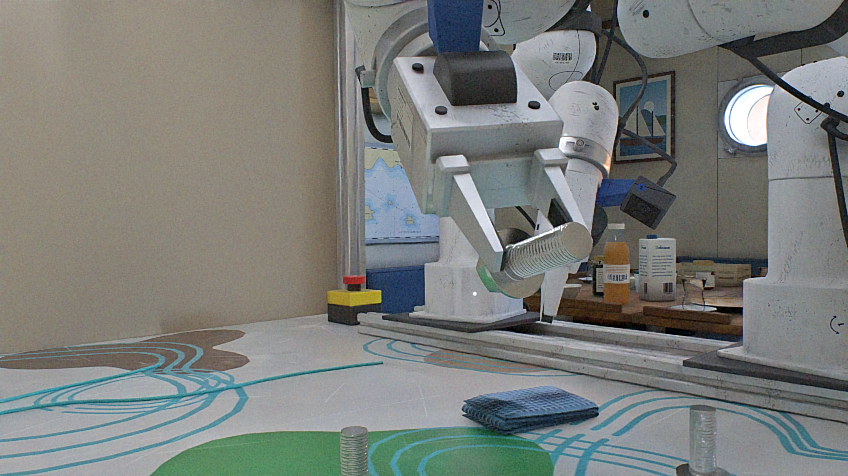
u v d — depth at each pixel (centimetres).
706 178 322.7
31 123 92.7
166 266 105.9
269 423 58.0
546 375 74.8
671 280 202.1
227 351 90.8
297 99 122.1
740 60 309.8
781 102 63.0
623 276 188.4
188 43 107.9
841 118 55.7
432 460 48.6
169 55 105.8
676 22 51.0
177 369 79.9
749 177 308.3
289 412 61.3
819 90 59.6
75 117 96.5
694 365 64.1
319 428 56.5
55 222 94.9
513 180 32.3
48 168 94.2
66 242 96.0
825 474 45.4
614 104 70.4
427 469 46.9
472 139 30.8
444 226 95.0
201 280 109.9
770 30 47.8
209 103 110.4
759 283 63.5
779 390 60.1
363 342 96.4
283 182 120.3
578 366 75.2
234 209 113.8
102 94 99.0
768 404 60.7
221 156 112.0
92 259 98.4
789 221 62.4
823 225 60.6
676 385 66.9
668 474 45.6
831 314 58.7
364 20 40.1
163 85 105.2
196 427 57.2
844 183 60.2
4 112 90.5
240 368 80.1
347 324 112.8
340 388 69.9
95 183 98.5
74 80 96.4
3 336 90.8
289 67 120.8
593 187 65.1
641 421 57.5
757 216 306.3
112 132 100.0
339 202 127.4
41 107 93.5
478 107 31.9
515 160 31.6
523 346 80.8
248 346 94.3
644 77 73.1
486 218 27.8
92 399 65.3
